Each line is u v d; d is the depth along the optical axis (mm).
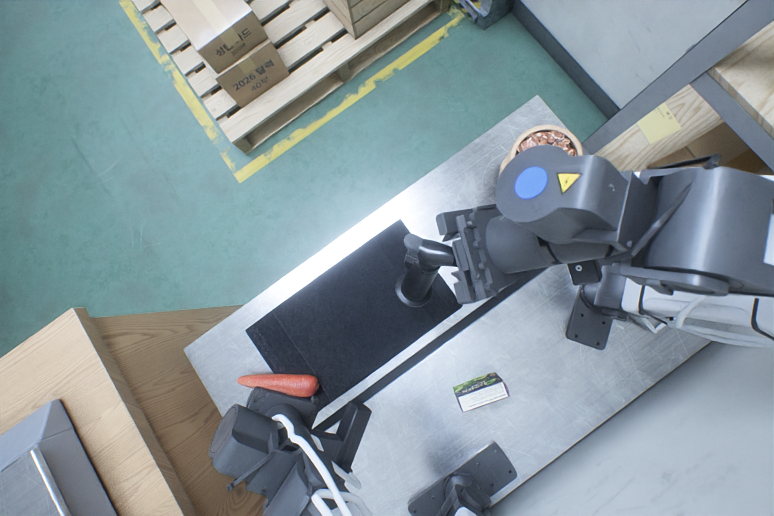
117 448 616
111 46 1733
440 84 1587
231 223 1563
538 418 678
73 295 1567
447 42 1613
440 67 1598
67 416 622
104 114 1683
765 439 482
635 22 1166
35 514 523
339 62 1482
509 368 694
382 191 1536
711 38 492
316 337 723
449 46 1609
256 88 1434
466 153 761
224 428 414
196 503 647
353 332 720
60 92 1717
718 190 226
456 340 708
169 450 667
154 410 694
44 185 1653
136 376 707
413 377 704
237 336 740
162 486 602
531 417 679
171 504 597
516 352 697
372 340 715
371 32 1492
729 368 633
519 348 698
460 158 760
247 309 746
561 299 705
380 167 1552
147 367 746
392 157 1554
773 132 502
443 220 350
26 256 1609
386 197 1531
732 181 224
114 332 728
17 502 527
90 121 1683
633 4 1136
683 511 468
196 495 657
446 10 1629
